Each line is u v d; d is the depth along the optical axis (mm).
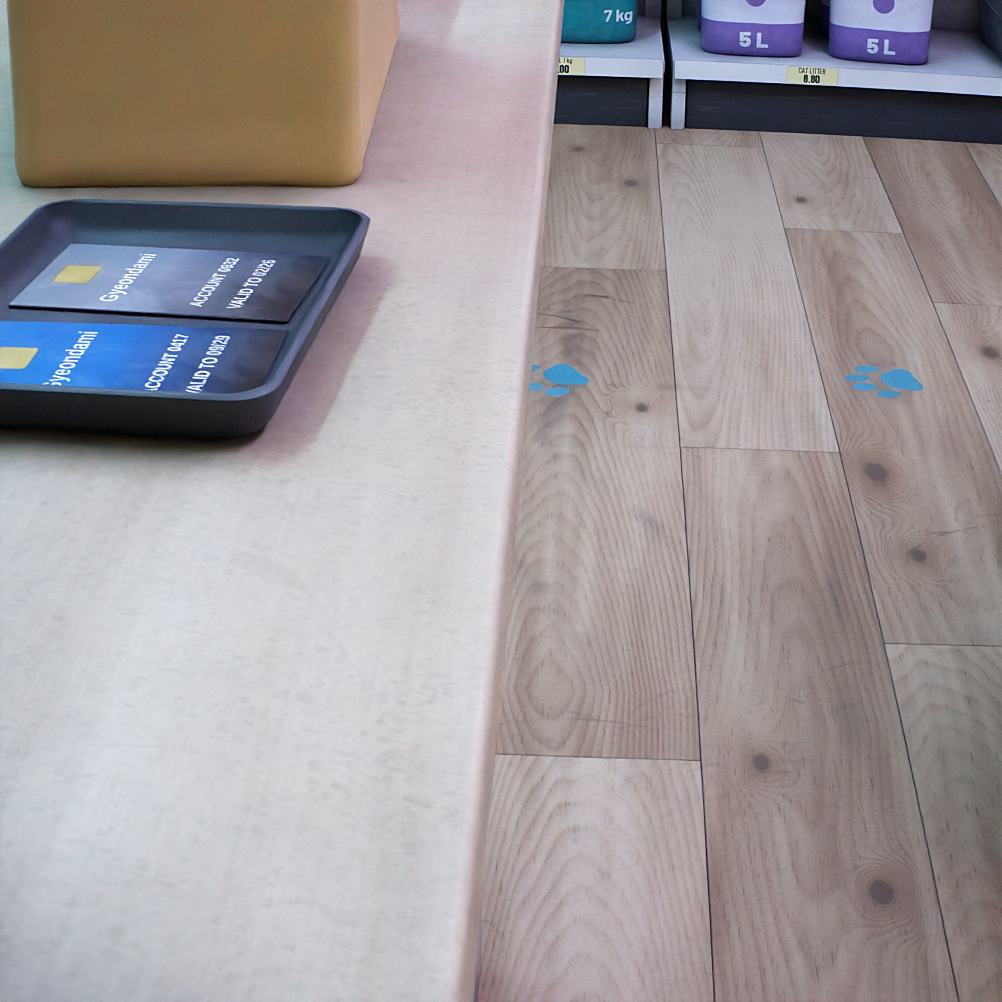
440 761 376
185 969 320
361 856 349
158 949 324
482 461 493
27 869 343
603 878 1558
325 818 359
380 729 386
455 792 367
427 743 382
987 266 2843
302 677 402
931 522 2111
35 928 328
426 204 672
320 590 434
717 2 3372
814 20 3686
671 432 2308
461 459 494
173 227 625
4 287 581
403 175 701
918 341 2574
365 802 364
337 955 324
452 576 441
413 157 721
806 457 2252
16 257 596
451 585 437
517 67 842
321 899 338
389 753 378
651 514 2122
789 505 2144
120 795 364
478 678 403
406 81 819
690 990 1435
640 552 2045
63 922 330
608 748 1724
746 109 3423
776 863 1575
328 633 418
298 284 587
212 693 396
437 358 551
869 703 1789
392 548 452
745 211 3038
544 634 1896
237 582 437
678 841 1602
